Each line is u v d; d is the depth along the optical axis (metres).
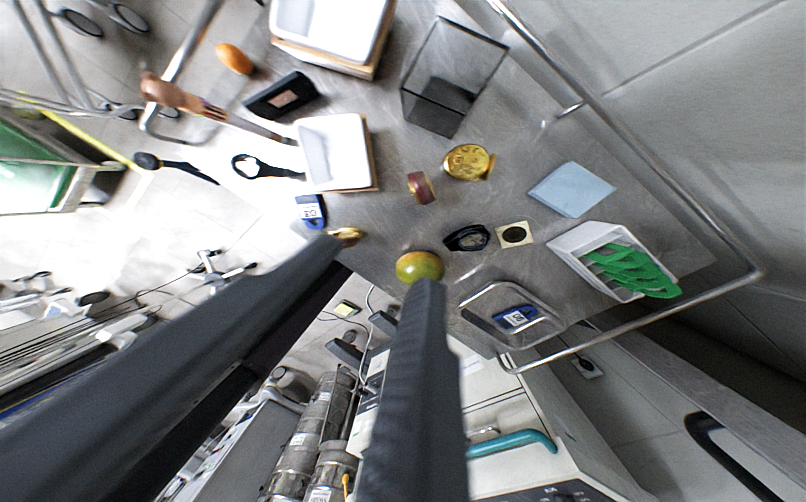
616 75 0.216
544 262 0.295
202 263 1.283
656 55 0.182
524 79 0.222
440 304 0.071
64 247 1.456
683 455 0.565
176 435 0.260
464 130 0.244
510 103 0.230
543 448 0.416
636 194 0.252
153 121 0.230
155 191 1.233
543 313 0.320
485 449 0.444
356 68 0.201
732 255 0.324
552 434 0.474
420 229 0.294
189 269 1.346
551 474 0.382
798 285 0.290
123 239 1.384
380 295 1.362
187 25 0.920
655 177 0.294
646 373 0.740
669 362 0.260
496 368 0.694
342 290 1.375
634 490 0.429
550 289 0.310
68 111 0.835
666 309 0.257
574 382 0.853
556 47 0.232
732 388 0.602
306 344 1.593
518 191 0.263
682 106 0.201
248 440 1.290
